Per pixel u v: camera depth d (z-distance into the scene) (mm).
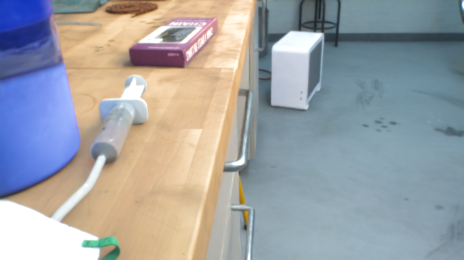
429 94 2822
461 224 1632
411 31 3984
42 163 292
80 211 269
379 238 1574
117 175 306
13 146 273
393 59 3526
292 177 1960
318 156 2126
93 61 561
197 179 299
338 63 3463
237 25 729
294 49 2489
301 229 1631
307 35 2743
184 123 382
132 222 258
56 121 298
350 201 1783
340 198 1804
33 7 266
